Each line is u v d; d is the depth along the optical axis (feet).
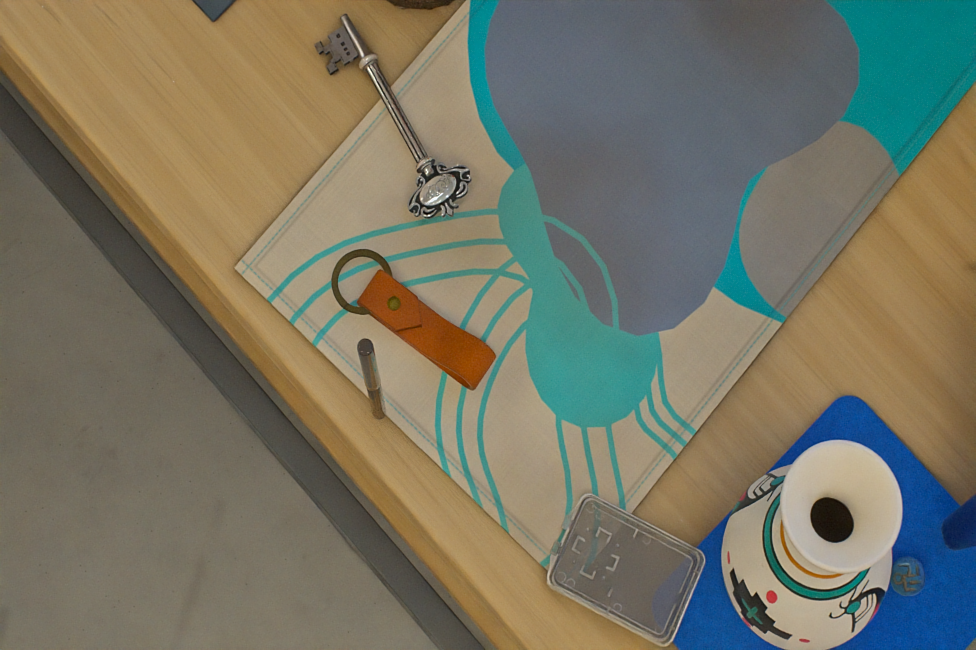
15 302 6.889
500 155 3.880
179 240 3.848
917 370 3.804
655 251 3.840
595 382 3.780
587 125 3.896
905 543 3.715
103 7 3.952
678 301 3.818
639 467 3.745
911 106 3.912
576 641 3.682
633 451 3.751
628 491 3.734
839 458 3.250
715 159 3.883
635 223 3.852
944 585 3.699
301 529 6.723
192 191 3.868
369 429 3.767
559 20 3.944
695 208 3.860
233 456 6.777
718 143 3.891
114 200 6.158
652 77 3.920
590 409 3.768
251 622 6.651
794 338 3.816
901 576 3.677
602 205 3.859
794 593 3.405
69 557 6.693
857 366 3.805
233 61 3.929
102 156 3.904
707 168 3.879
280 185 3.873
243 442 6.788
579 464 3.744
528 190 3.864
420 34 3.947
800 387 3.794
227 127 3.898
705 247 3.843
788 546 3.362
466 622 6.659
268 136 3.895
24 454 6.770
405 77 3.914
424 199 3.830
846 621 3.455
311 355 3.798
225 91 3.915
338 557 6.703
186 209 3.860
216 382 6.087
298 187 3.873
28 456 6.769
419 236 3.841
